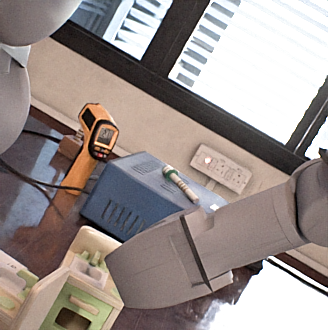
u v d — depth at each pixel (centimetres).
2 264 67.0
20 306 62.1
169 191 121.3
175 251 68.2
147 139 251.5
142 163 130.7
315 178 63.9
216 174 245.1
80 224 118.7
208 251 67.1
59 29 248.5
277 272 158.9
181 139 250.0
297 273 168.1
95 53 248.2
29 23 23.3
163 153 251.6
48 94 253.2
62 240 107.7
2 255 91.0
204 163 245.0
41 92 253.4
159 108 249.2
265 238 65.0
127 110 250.7
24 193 118.1
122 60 247.5
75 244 79.9
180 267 68.0
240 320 116.8
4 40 23.2
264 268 156.1
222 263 67.2
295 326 129.5
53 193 126.3
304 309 142.9
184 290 68.3
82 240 79.8
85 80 250.8
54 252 101.7
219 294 123.4
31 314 61.2
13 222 104.0
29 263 93.8
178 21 249.1
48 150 151.4
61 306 75.4
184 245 67.9
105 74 249.6
